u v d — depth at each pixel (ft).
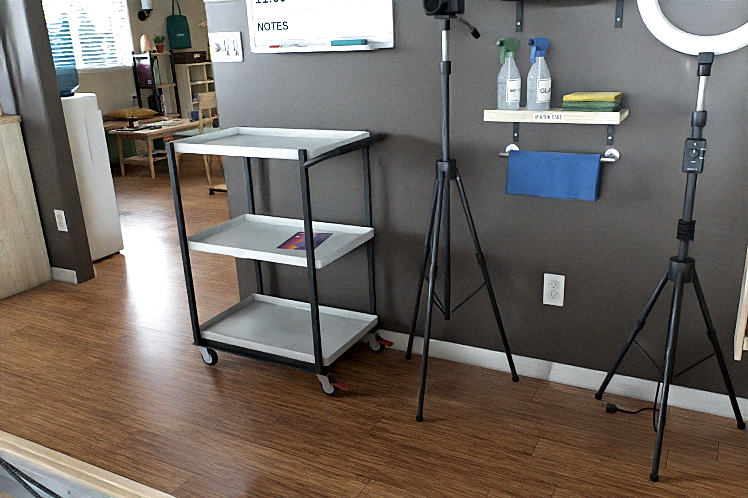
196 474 6.405
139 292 11.098
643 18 5.653
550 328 7.639
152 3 24.246
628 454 6.420
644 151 6.576
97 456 6.751
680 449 6.460
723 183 6.329
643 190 6.693
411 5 7.247
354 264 8.680
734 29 5.910
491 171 7.395
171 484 6.277
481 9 6.904
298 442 6.836
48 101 10.677
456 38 7.123
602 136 6.721
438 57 7.282
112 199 12.814
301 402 7.575
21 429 7.285
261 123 8.694
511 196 7.374
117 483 3.979
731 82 6.045
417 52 7.379
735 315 6.642
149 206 16.809
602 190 6.885
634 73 6.403
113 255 13.079
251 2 8.166
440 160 6.934
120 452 6.800
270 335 8.345
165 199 17.470
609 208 6.907
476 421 7.064
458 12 6.312
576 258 7.239
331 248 7.776
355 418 7.216
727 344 6.764
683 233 5.982
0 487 4.372
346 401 7.555
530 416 7.111
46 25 10.496
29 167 11.291
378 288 8.616
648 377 7.265
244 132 8.650
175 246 13.475
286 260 7.321
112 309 10.443
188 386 8.032
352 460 6.512
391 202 8.128
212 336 8.274
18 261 11.232
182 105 25.281
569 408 7.226
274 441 6.871
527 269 7.550
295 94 8.308
